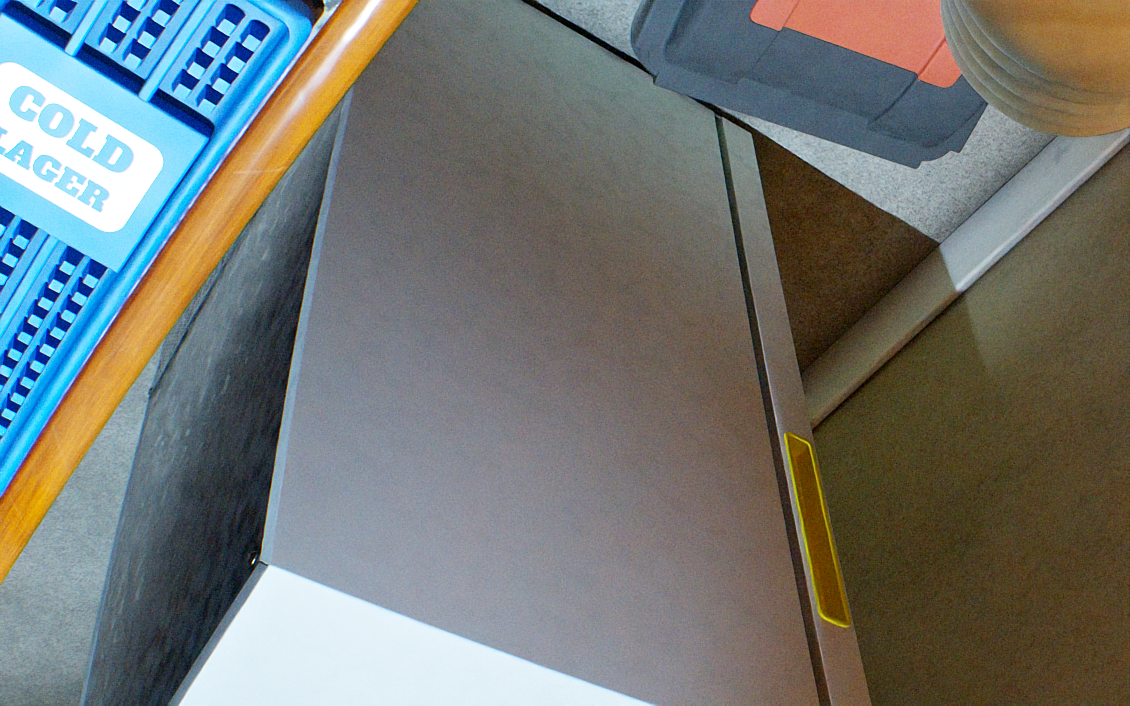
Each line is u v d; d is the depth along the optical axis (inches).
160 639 37.62
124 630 42.37
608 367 45.92
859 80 44.70
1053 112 4.25
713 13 41.66
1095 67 3.56
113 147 15.97
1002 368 65.73
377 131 45.85
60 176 16.00
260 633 32.40
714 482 45.56
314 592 31.98
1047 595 57.38
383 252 41.90
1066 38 3.54
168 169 16.33
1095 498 58.11
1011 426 63.50
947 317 70.25
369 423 36.69
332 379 36.80
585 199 52.01
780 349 54.14
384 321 39.86
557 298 46.58
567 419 42.66
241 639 32.39
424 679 34.47
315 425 35.25
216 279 53.16
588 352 45.73
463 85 51.55
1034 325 65.62
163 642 37.18
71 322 17.23
